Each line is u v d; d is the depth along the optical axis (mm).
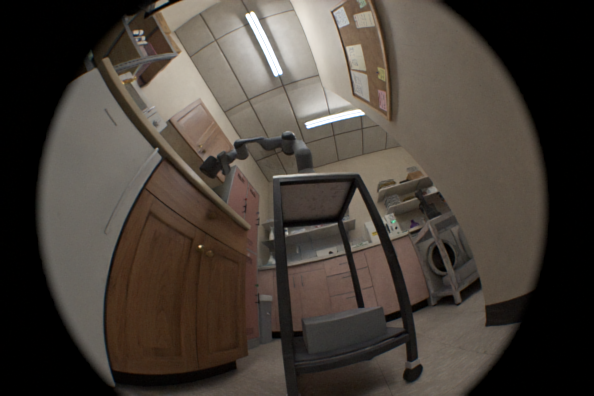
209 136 1232
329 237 2377
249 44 1286
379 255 1434
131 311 191
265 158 3057
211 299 512
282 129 2564
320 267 1610
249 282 1249
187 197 553
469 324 215
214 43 1139
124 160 269
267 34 1192
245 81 1777
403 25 175
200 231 583
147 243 331
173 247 428
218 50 1257
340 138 2791
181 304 372
